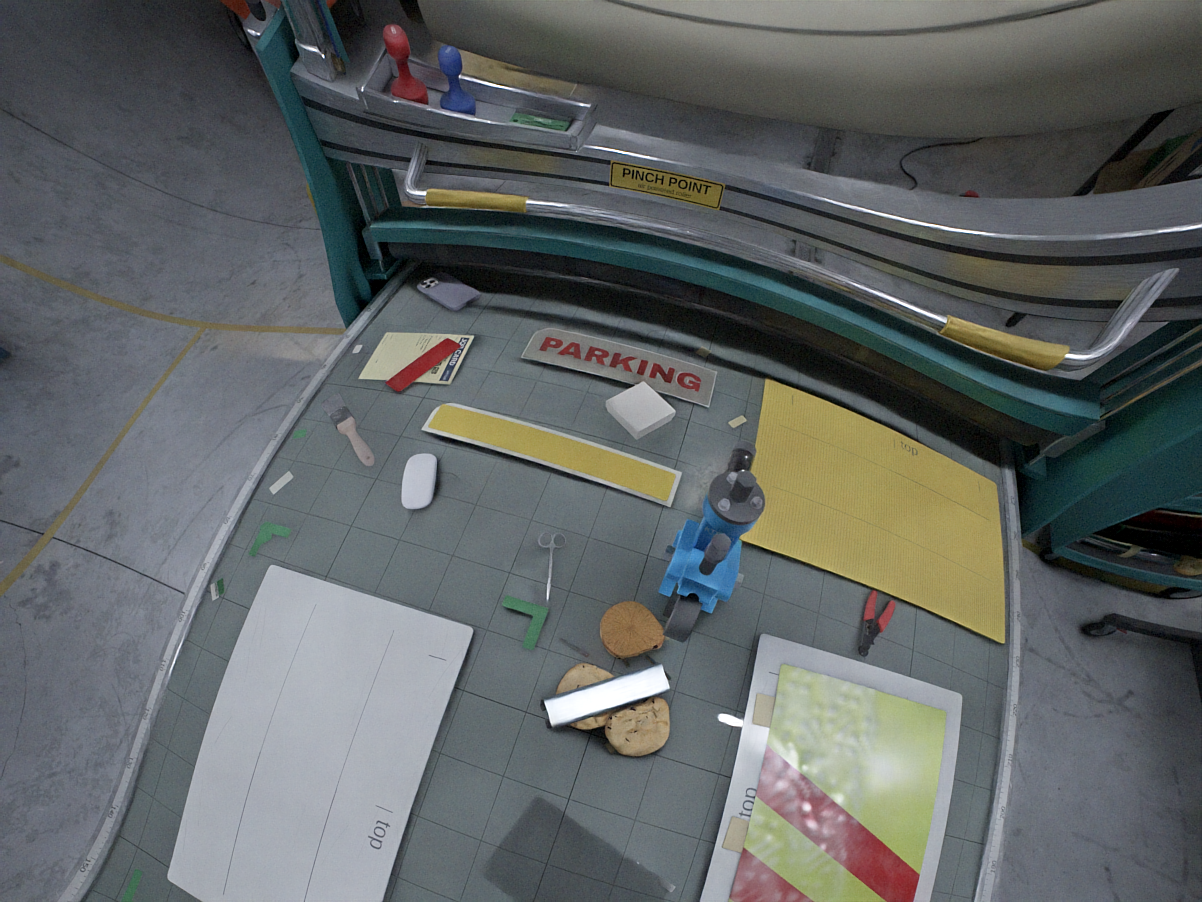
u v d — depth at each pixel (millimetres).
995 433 951
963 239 598
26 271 2329
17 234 2397
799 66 557
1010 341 618
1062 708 1669
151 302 2306
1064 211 594
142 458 1980
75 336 2219
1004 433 842
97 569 1812
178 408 2063
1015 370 768
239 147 2718
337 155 751
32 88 2699
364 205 831
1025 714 1663
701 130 2837
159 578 1796
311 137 730
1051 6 521
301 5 641
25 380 2121
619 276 891
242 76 2898
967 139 2772
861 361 869
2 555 1830
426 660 783
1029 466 885
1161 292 603
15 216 2431
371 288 1073
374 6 3162
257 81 2896
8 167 2523
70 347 2196
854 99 567
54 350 2186
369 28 3103
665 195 687
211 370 2131
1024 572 1841
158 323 2257
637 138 650
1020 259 602
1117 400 788
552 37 599
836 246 666
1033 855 1508
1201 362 670
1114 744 1627
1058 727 1646
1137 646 1749
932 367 778
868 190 618
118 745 1598
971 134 584
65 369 2152
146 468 1962
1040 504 886
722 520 548
